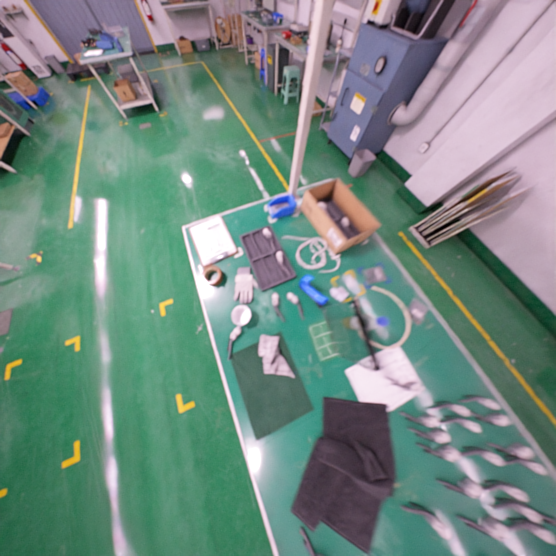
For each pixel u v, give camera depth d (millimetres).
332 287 785
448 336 698
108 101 3121
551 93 932
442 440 531
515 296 1573
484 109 1201
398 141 2064
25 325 1427
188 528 957
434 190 1728
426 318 729
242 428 572
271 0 2839
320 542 460
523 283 1490
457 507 487
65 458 1075
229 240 880
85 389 1243
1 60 3373
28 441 1105
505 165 1343
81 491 1011
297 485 512
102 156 2405
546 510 478
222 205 2006
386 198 2084
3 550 891
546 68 915
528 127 1055
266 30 2656
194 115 2869
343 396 612
